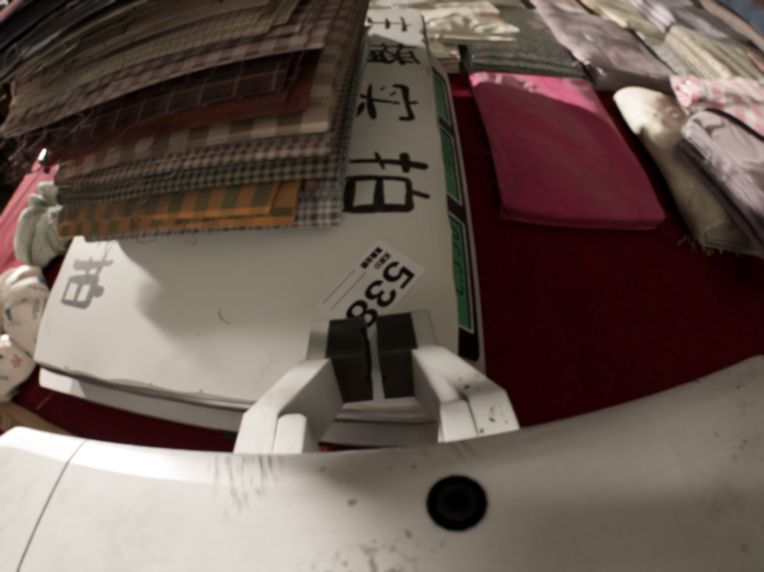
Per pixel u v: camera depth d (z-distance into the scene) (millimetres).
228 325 116
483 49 331
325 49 122
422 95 175
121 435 183
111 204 117
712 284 209
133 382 108
